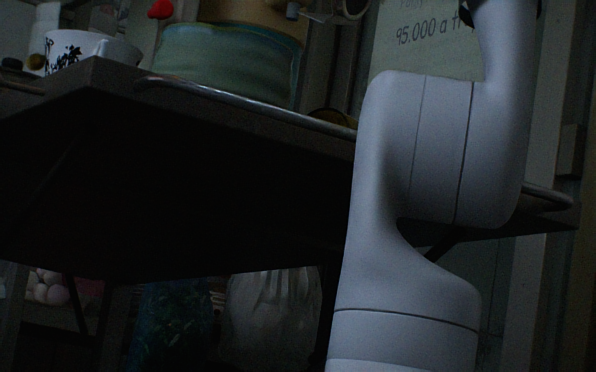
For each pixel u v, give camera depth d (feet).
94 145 4.503
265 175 4.530
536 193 4.328
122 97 3.891
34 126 4.383
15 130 4.476
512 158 3.196
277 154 4.235
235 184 4.729
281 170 4.427
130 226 5.652
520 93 3.234
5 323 8.479
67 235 6.112
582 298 7.530
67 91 3.958
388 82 3.248
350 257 3.188
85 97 3.950
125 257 6.451
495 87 3.236
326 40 10.365
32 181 5.080
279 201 4.880
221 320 9.677
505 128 3.191
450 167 3.184
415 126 3.188
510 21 3.279
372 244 3.143
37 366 9.665
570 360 7.499
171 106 3.950
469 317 3.170
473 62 9.128
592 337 7.441
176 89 3.822
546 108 8.070
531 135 8.124
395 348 3.101
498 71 3.253
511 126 3.198
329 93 10.397
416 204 3.243
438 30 9.525
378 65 10.024
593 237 7.566
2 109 4.395
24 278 8.552
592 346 7.436
